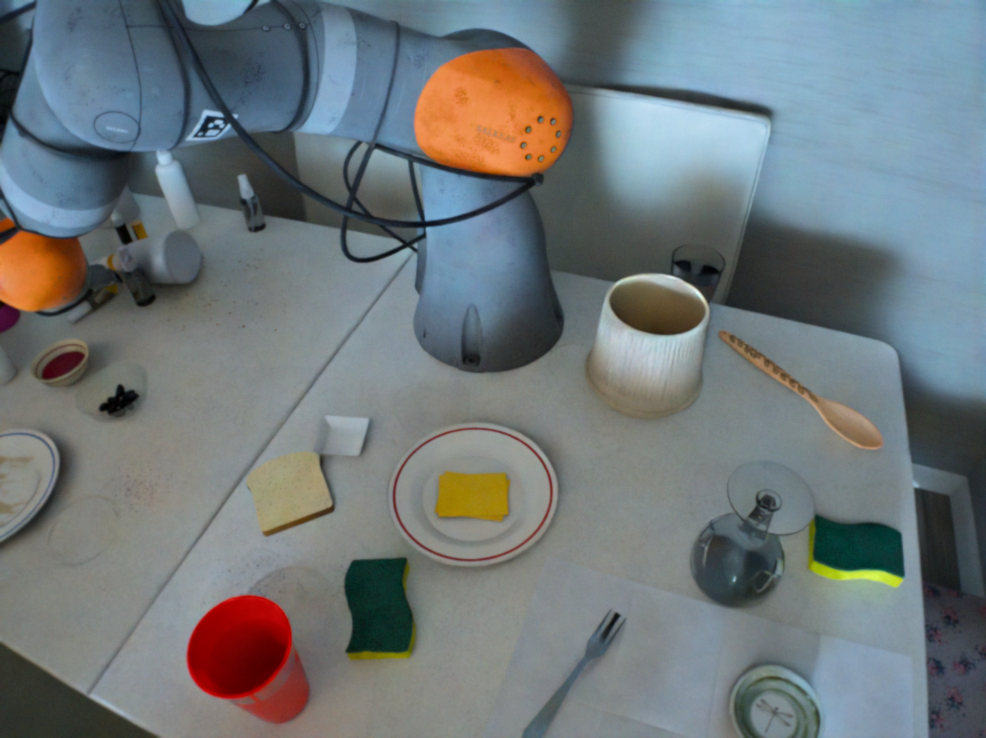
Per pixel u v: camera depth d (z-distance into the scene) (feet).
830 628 2.180
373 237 3.987
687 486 2.639
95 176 2.016
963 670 2.912
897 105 3.577
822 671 2.069
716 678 2.074
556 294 3.291
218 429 2.893
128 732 2.800
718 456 2.745
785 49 3.612
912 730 1.903
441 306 3.036
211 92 1.659
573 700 2.040
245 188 3.866
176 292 3.637
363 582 2.263
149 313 3.505
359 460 2.762
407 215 4.862
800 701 1.969
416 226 2.048
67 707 2.852
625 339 2.634
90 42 1.491
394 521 2.462
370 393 3.042
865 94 3.609
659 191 4.083
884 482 2.620
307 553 2.443
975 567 4.673
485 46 2.218
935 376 4.735
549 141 2.324
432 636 2.208
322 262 3.808
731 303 4.985
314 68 1.916
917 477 5.424
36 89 1.829
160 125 1.675
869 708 1.967
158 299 3.594
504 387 3.057
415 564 2.409
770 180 4.205
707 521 2.517
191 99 1.677
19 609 2.244
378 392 3.046
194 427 2.903
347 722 1.997
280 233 4.049
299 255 3.867
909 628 2.159
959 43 3.213
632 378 2.725
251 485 2.620
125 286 3.695
